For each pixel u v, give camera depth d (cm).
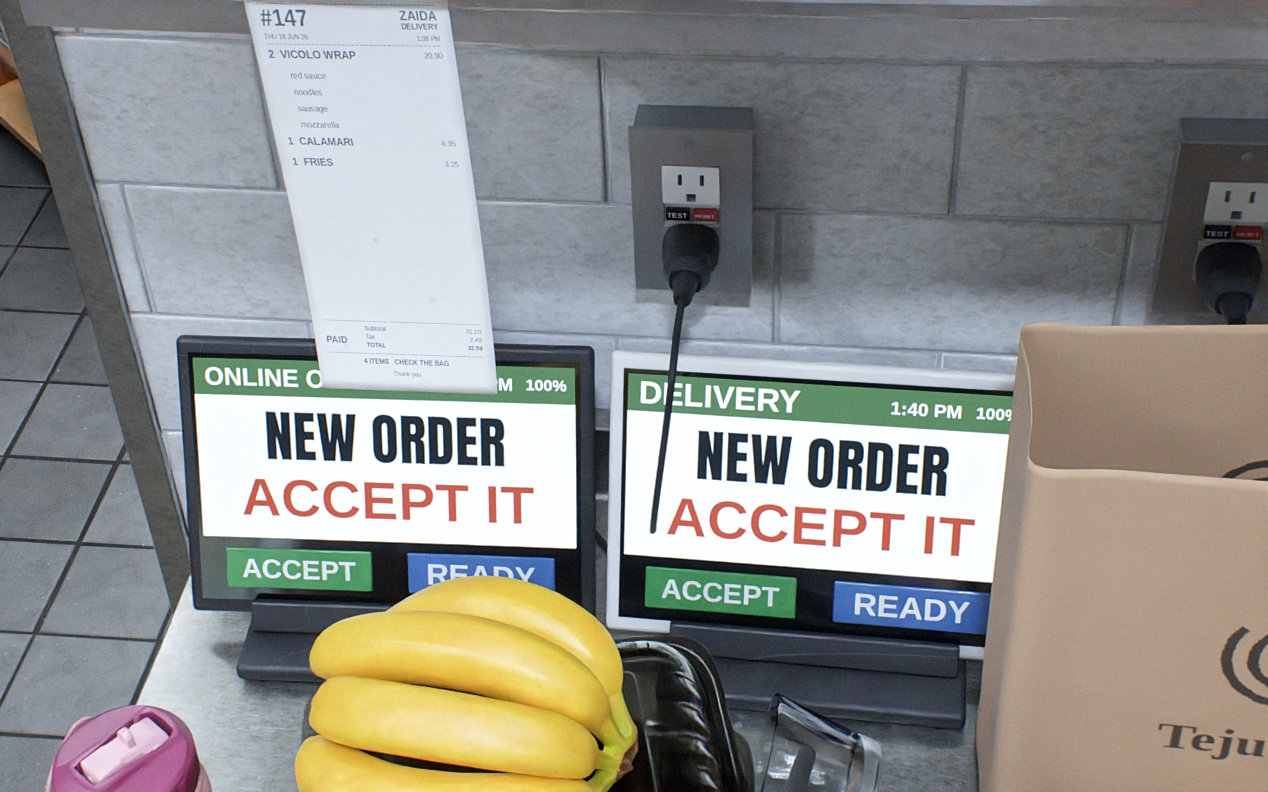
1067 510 89.5
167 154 121.0
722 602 117.6
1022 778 102.0
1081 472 88.0
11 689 243.4
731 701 116.1
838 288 120.9
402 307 85.6
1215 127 109.3
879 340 123.1
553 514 117.9
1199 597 91.9
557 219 120.3
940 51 74.4
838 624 117.0
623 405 115.3
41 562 259.7
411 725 90.9
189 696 120.0
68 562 259.8
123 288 128.6
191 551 121.3
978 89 110.6
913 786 112.4
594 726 93.8
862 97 111.9
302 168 81.8
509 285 124.2
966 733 115.1
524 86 114.4
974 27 73.6
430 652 93.7
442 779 91.3
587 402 115.8
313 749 96.4
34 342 294.8
